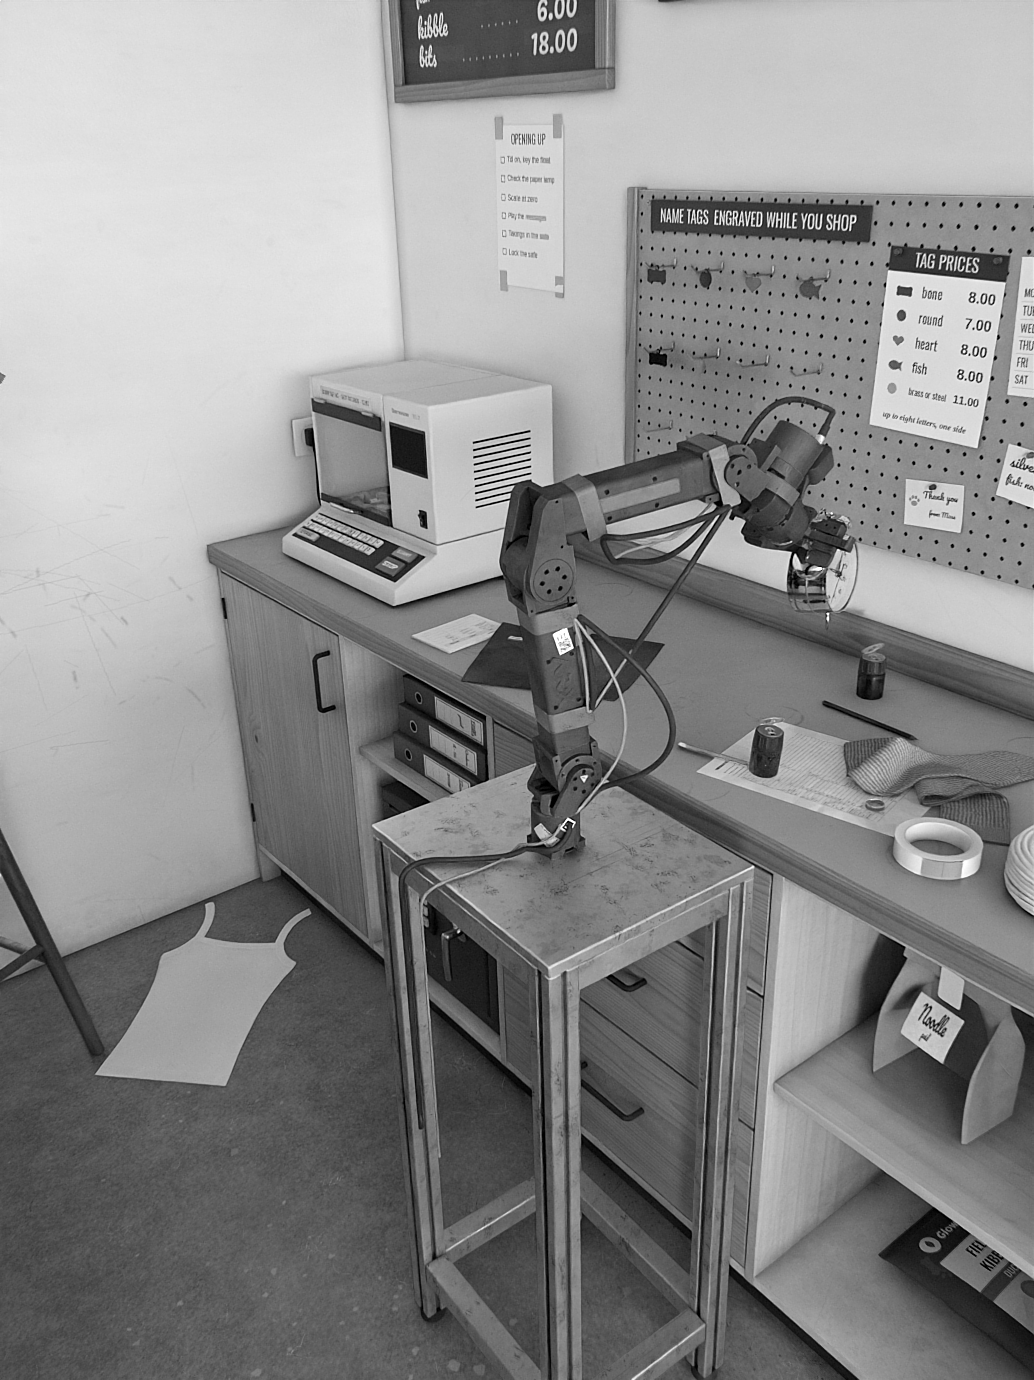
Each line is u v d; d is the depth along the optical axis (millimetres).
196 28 2350
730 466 1357
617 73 2100
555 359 2444
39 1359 1887
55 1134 2313
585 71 2127
